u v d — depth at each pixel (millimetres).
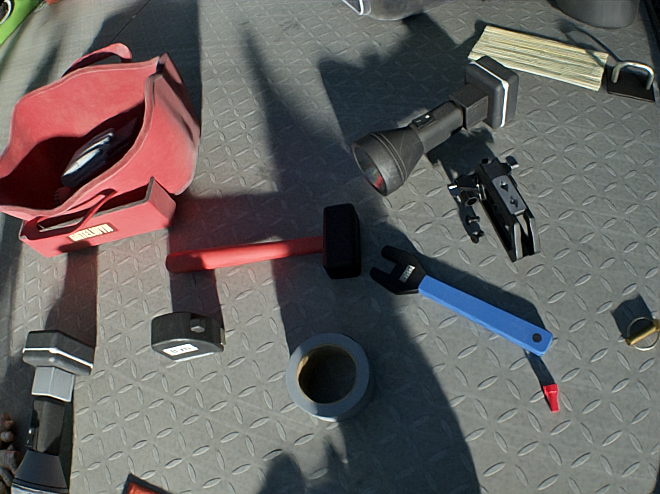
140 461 538
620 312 484
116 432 566
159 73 608
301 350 512
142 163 628
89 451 560
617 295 494
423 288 550
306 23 923
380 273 574
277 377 553
